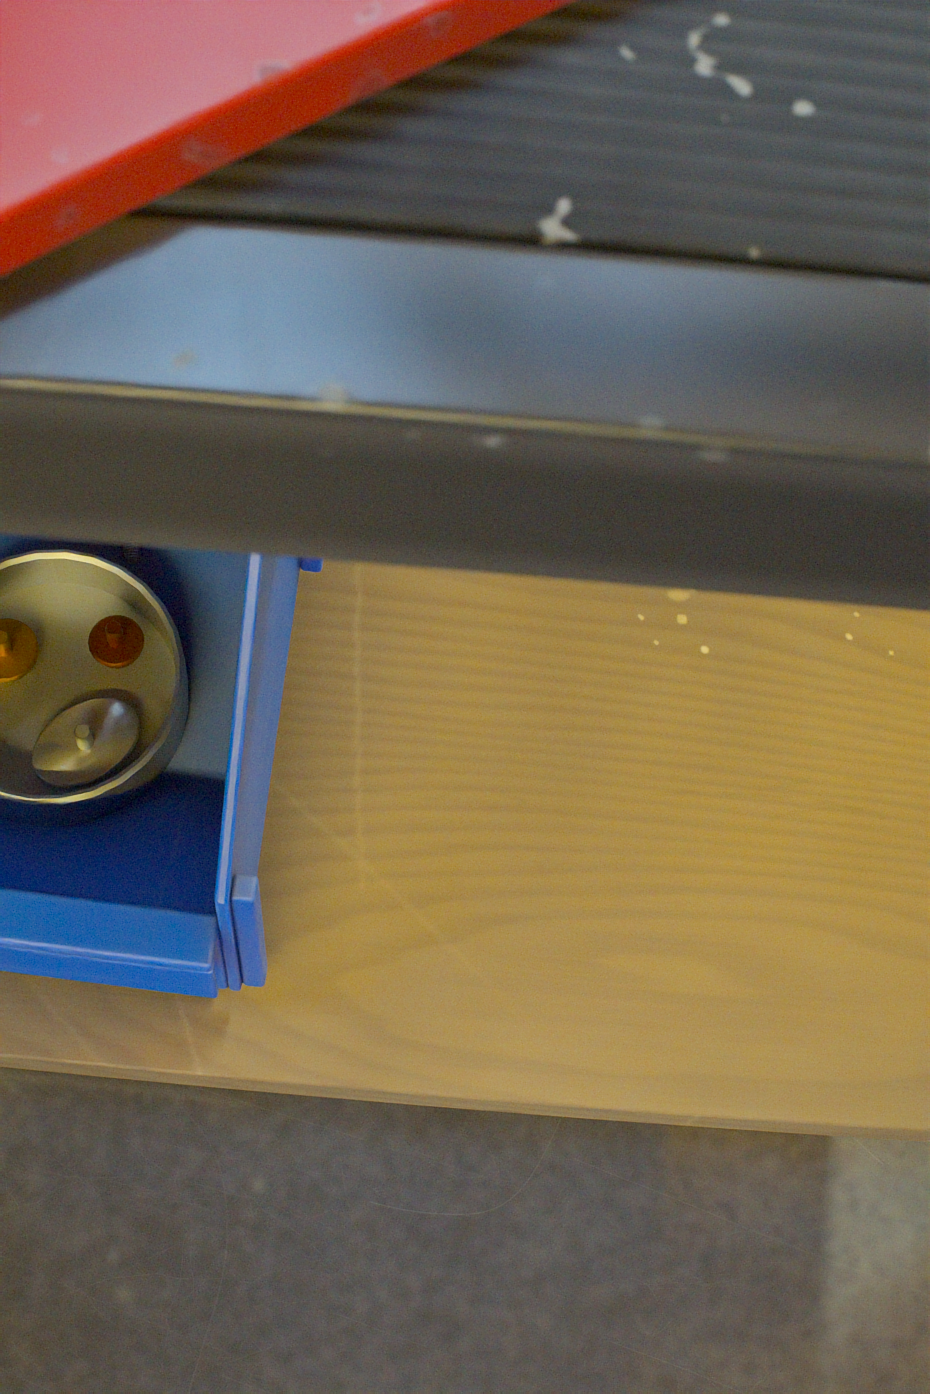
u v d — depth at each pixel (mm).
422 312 275
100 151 266
